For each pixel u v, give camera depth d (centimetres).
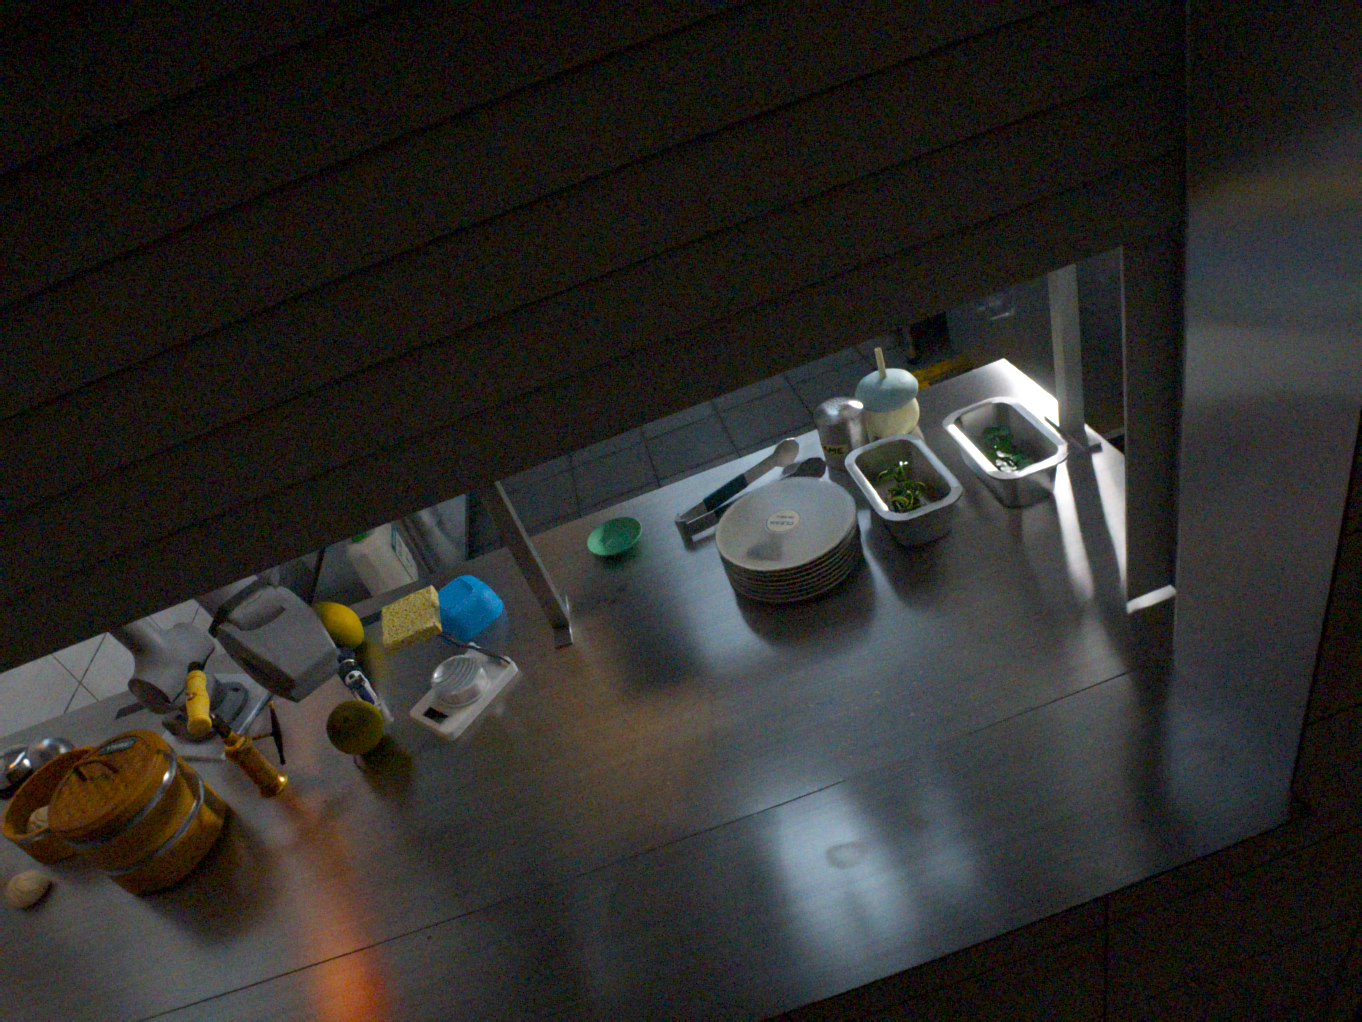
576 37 48.8
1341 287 46.2
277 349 57.2
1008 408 113.7
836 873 76.8
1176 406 76.7
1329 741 67.2
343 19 45.5
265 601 95.1
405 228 53.7
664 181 55.7
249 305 54.4
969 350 275.4
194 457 61.1
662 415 66.9
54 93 44.8
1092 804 74.0
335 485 65.2
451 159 52.0
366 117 49.1
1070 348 106.6
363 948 86.3
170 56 44.9
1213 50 48.8
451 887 89.0
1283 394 54.0
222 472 62.1
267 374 57.9
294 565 280.5
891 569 105.5
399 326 57.8
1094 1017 87.9
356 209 52.5
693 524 121.3
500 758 101.4
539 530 308.5
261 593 95.7
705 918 77.3
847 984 68.8
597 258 57.7
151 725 128.8
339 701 119.2
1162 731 77.1
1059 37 54.8
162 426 58.5
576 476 329.7
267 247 52.8
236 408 58.8
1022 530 103.5
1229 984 90.2
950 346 318.4
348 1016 80.2
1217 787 71.4
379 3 45.4
